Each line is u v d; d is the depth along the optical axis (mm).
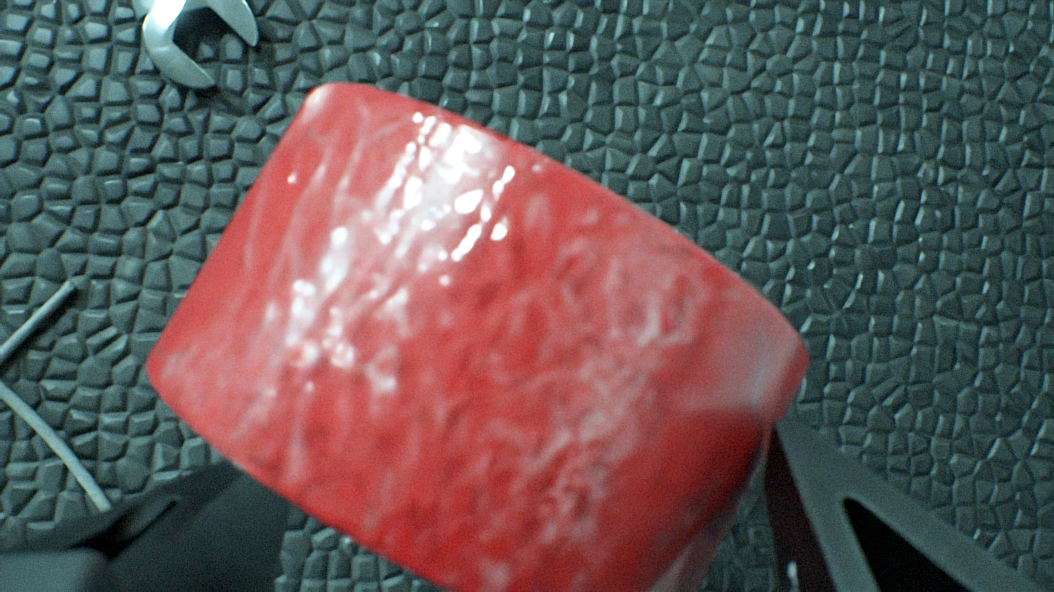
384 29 213
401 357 100
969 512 226
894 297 227
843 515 107
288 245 111
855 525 112
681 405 108
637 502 107
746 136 225
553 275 102
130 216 202
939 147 232
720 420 113
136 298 201
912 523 105
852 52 230
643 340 104
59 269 199
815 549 105
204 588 104
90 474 197
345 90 120
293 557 202
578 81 219
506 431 100
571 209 103
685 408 108
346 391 100
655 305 104
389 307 102
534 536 101
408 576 205
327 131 118
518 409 100
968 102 234
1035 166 236
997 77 236
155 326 201
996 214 233
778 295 223
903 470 224
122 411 199
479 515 99
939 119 233
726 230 222
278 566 201
